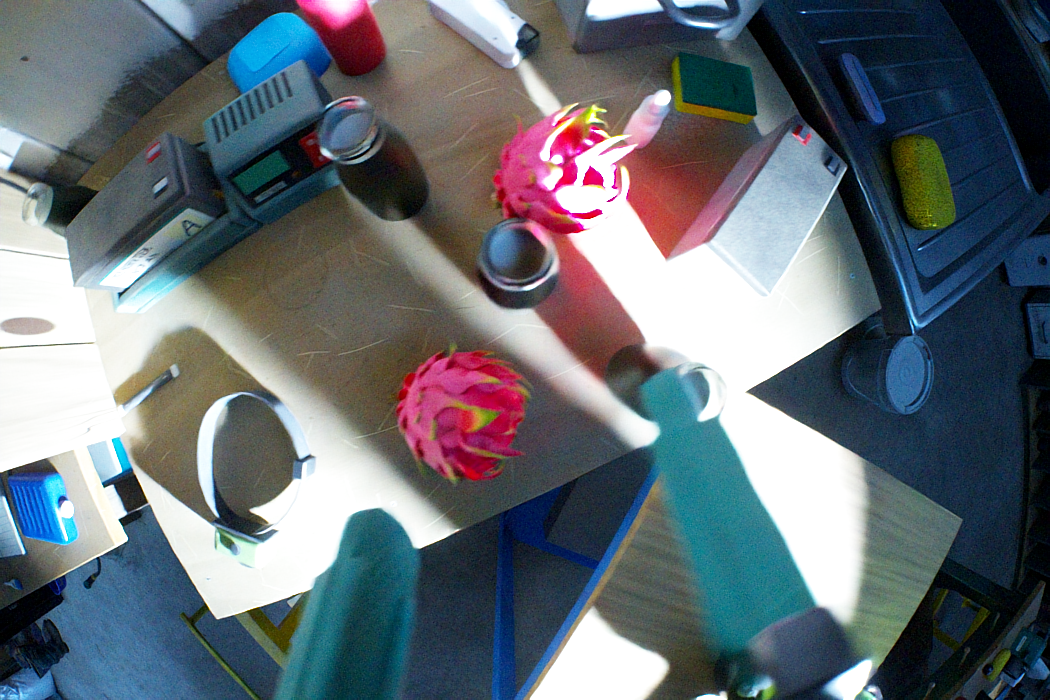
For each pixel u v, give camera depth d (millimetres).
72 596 1208
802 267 392
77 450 343
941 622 1479
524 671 1332
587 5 292
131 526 1217
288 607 1271
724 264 307
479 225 373
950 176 385
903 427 1363
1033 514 1414
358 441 378
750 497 65
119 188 244
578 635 430
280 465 375
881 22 367
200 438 345
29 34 111
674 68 365
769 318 393
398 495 384
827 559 444
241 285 362
